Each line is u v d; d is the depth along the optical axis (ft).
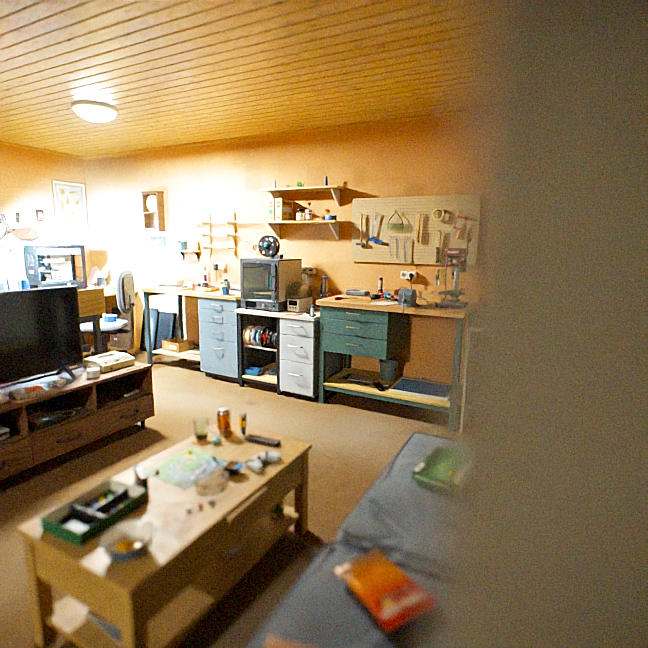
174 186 16.198
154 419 11.055
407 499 5.427
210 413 11.497
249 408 11.886
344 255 13.375
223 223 15.383
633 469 0.428
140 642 4.044
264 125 12.949
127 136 14.605
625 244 0.404
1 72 9.157
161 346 17.323
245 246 15.084
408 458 6.391
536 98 0.419
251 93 10.168
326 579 4.089
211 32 7.225
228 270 15.598
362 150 12.604
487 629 0.525
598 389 0.432
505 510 0.493
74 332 9.328
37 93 10.409
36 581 4.693
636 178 0.392
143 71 8.961
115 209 17.895
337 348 11.747
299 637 3.506
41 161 16.894
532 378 0.459
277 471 5.857
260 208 14.556
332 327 11.722
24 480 8.177
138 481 5.383
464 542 0.522
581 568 0.464
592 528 0.453
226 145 14.817
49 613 4.859
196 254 16.061
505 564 0.503
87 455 9.160
